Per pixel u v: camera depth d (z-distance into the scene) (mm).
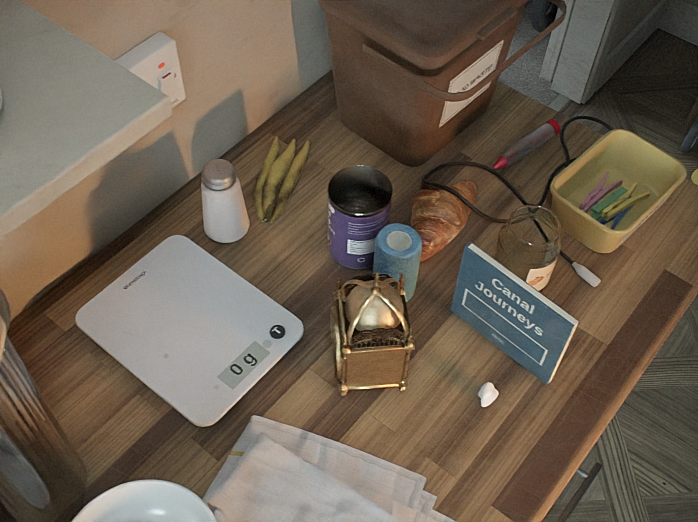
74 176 584
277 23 1060
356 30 979
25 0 739
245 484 831
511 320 896
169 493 792
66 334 947
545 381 918
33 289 959
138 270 980
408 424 890
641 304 990
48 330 949
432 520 827
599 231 996
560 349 861
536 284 961
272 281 997
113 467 854
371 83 1037
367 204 1019
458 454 871
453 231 1010
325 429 884
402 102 1017
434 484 851
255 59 1064
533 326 872
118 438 873
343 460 861
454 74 997
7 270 908
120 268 1004
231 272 982
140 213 1045
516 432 888
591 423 896
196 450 867
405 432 885
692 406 1911
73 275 996
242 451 861
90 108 611
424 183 1066
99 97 618
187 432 879
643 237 1051
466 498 843
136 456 861
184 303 954
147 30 881
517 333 902
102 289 985
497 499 843
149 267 983
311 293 988
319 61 1191
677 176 1053
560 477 859
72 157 581
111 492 778
